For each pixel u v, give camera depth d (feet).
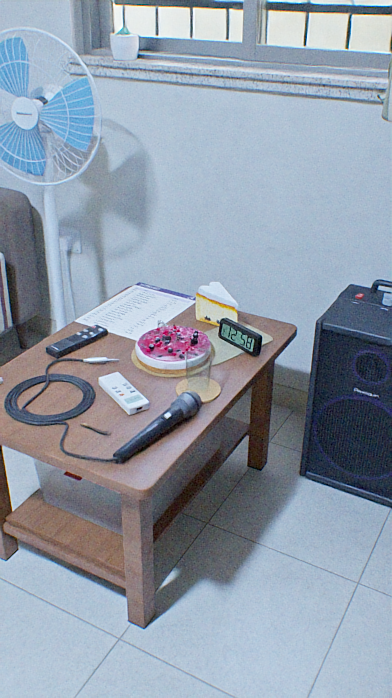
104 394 4.903
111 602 5.083
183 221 6.980
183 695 4.441
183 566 5.393
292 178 6.207
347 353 5.574
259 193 6.431
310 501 6.058
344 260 6.301
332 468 6.079
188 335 5.450
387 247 6.049
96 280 7.911
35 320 8.687
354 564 5.424
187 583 5.245
